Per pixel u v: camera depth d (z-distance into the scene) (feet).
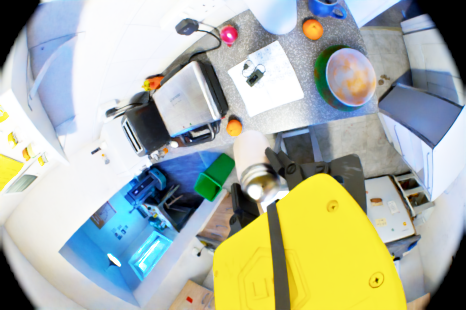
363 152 3.269
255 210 0.435
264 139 0.600
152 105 1.925
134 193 7.198
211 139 1.579
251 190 0.402
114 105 1.477
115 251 7.099
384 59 1.496
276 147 3.362
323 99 1.038
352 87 0.840
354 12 0.671
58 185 1.484
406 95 1.135
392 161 2.680
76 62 0.416
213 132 1.522
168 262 3.996
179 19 0.640
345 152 3.633
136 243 8.386
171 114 1.577
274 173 0.394
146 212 9.819
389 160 2.750
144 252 7.961
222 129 1.798
